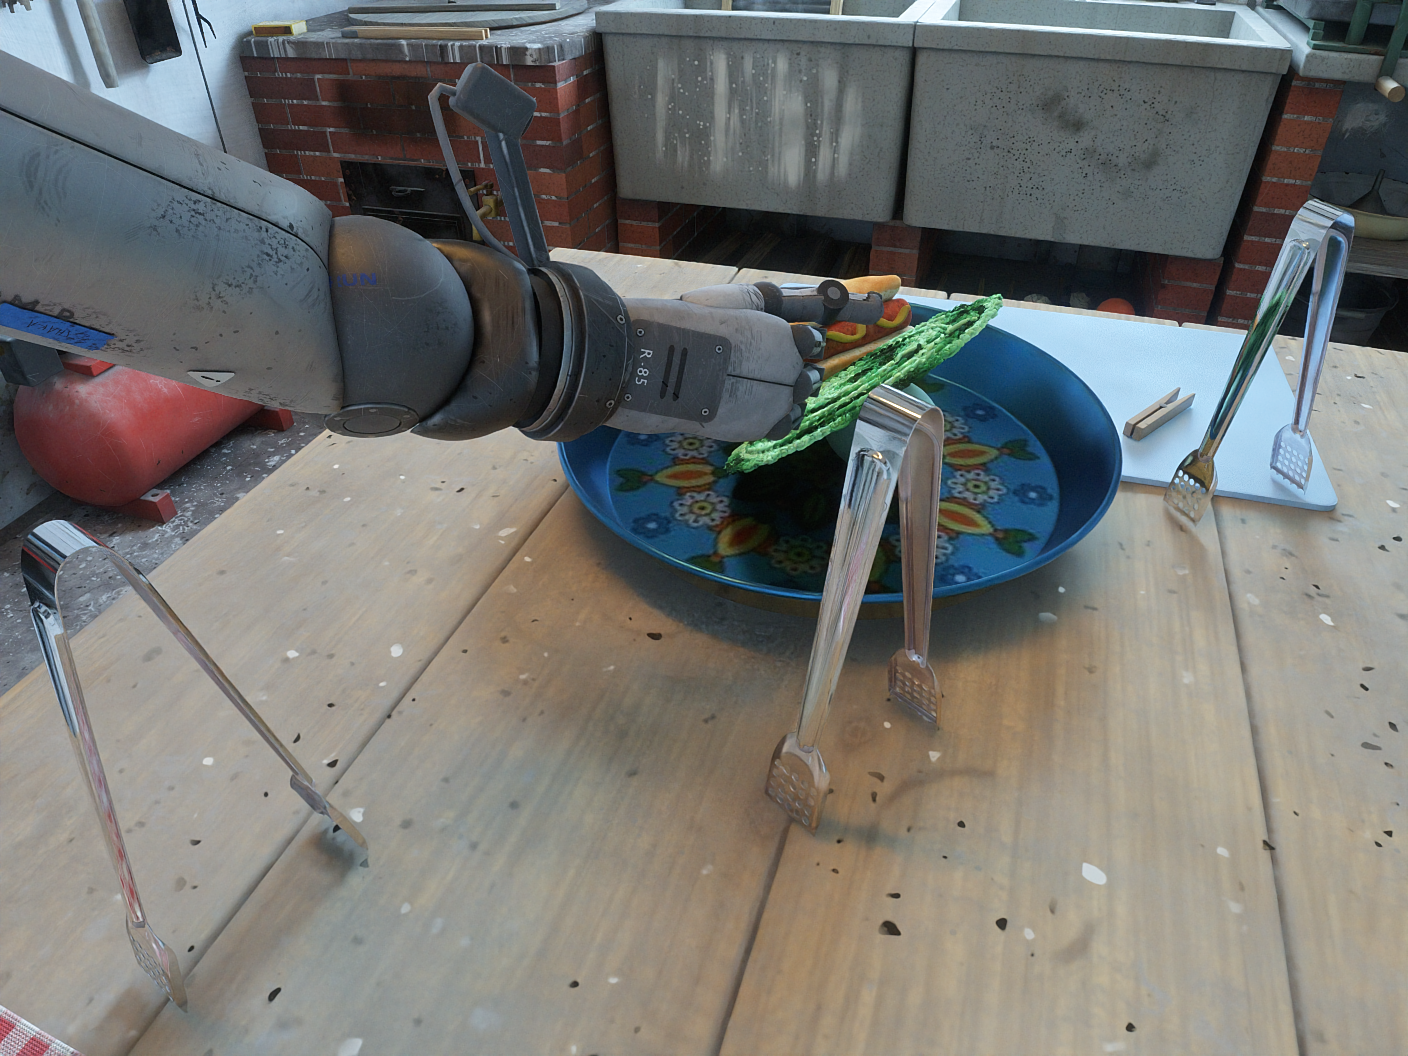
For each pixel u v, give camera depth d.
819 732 0.349
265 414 2.251
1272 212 1.959
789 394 0.368
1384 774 0.387
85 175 0.194
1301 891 0.344
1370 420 0.624
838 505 0.546
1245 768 0.392
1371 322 2.192
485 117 0.321
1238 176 1.921
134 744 0.410
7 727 0.418
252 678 0.443
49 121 0.189
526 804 0.384
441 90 0.315
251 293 0.233
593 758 0.403
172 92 2.136
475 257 0.314
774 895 0.350
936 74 1.997
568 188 2.237
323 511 0.553
